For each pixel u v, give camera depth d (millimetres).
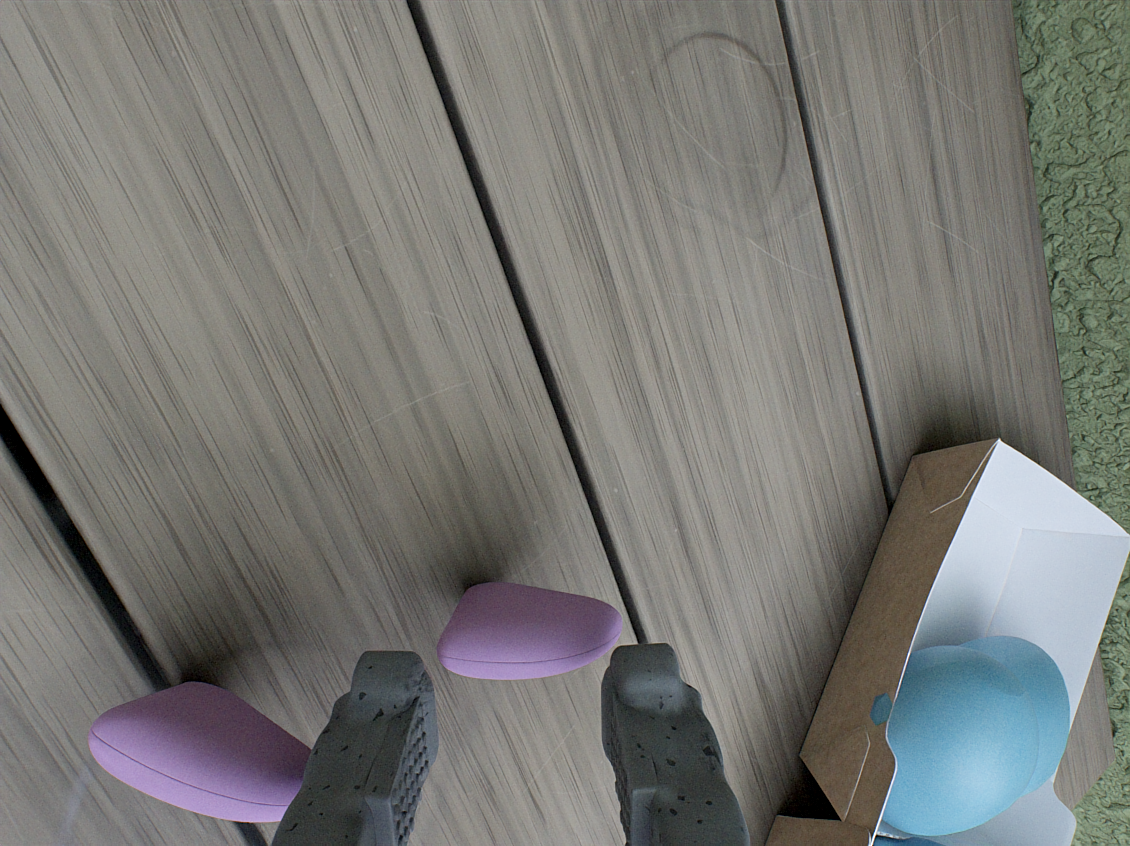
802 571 338
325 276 224
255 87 210
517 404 260
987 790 293
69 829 209
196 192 206
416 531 248
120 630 211
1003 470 357
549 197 256
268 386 220
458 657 212
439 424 247
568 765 289
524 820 282
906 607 324
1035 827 377
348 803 167
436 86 235
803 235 314
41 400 195
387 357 236
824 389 331
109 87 194
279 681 232
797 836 330
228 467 218
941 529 327
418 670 196
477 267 247
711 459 305
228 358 214
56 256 193
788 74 300
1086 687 471
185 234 206
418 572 250
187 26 200
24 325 191
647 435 288
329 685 240
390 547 244
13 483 194
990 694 297
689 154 282
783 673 340
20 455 206
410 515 246
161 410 208
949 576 389
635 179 272
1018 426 404
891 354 349
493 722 270
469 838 271
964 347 374
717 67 283
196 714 187
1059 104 377
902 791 306
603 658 291
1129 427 418
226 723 190
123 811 215
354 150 224
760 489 320
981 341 380
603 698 198
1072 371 428
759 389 313
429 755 201
